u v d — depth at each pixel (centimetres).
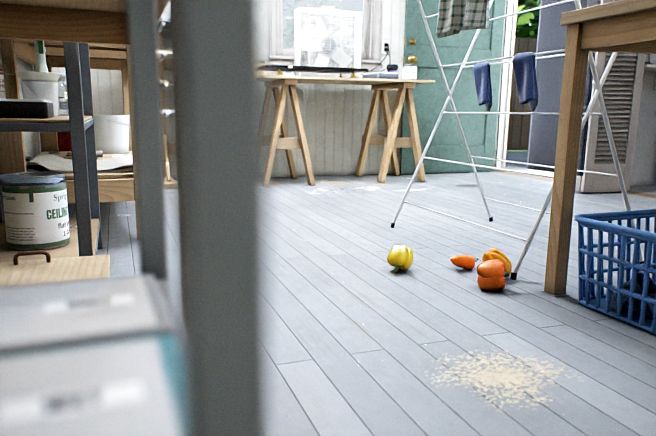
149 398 22.9
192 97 12.6
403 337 138.4
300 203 336.0
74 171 142.7
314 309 157.0
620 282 149.5
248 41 12.8
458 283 182.7
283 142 409.2
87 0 112.9
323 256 214.3
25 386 23.9
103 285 40.3
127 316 34.4
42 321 33.5
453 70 494.1
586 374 120.6
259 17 12.8
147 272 44.5
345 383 114.8
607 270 168.7
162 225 44.3
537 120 247.1
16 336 31.3
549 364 125.0
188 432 14.3
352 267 199.7
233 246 13.5
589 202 352.6
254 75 13.0
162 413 21.8
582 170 210.5
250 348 14.1
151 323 33.3
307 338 137.0
